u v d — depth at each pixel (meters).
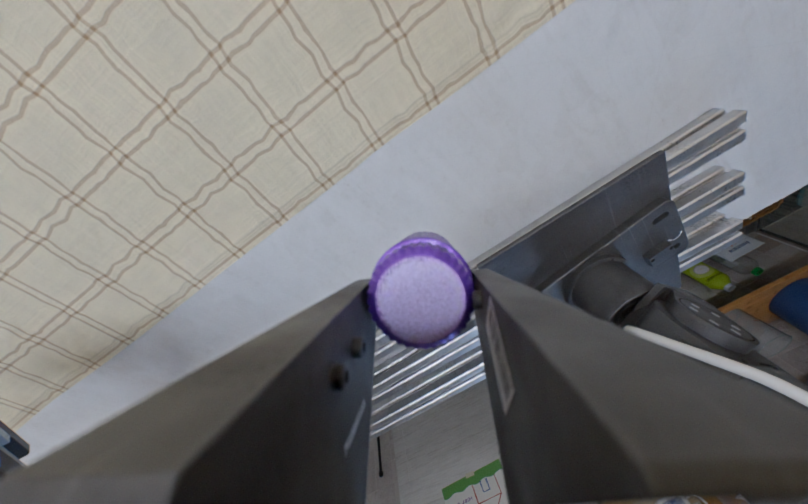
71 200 0.239
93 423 0.372
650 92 0.265
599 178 0.302
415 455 1.379
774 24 0.252
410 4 0.208
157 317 0.307
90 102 0.209
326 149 0.248
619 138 0.283
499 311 0.070
